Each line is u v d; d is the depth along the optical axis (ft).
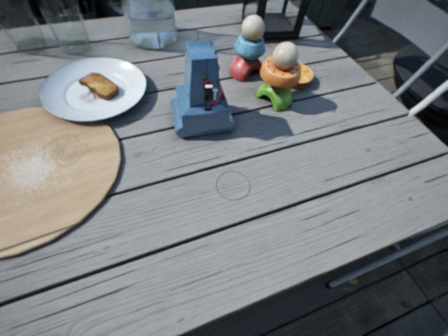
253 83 1.948
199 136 1.622
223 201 1.383
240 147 1.596
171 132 1.624
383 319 3.376
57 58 1.950
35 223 1.220
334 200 1.435
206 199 1.382
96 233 1.241
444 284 3.680
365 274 3.678
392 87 6.135
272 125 1.719
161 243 1.236
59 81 1.741
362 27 7.647
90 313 1.059
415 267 3.785
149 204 1.343
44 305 1.063
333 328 3.278
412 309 3.453
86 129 1.555
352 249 1.287
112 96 1.708
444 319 3.428
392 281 3.650
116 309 1.073
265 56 2.154
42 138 1.496
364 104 1.904
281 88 1.728
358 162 1.596
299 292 3.484
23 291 1.086
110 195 1.374
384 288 3.590
